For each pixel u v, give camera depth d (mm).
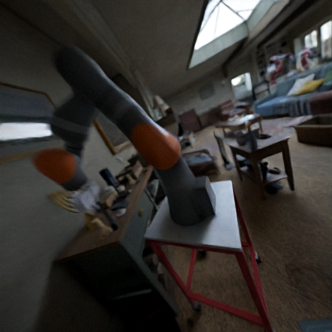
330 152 1466
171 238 512
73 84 385
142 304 871
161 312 673
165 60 3069
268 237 975
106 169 1167
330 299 621
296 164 1534
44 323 551
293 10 3841
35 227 649
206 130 6383
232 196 571
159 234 560
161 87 4970
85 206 506
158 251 613
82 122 462
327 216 929
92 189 621
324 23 4533
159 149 411
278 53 5738
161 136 423
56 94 1140
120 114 437
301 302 650
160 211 712
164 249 1098
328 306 607
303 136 1803
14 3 1020
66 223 791
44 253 641
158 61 2958
